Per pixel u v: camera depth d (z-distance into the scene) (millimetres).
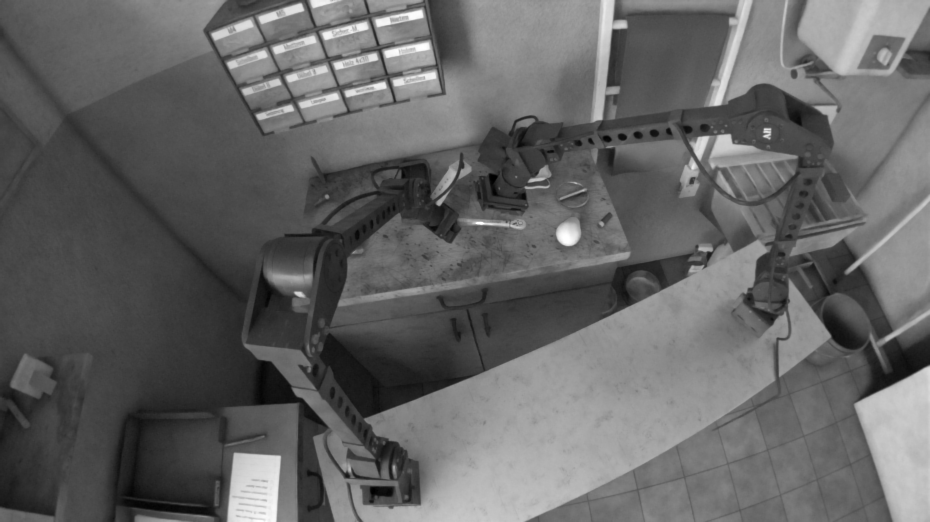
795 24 941
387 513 740
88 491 779
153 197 1236
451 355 1487
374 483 641
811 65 981
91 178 1003
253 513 869
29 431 576
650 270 1952
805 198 557
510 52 1015
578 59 1047
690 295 911
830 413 1421
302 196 1354
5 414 610
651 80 1023
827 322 1603
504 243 1052
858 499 1192
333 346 1834
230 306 1722
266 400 1724
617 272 1971
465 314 1228
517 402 837
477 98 1128
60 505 499
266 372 1800
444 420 835
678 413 773
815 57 954
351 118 1130
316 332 403
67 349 841
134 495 896
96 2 684
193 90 955
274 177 1266
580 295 1218
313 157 1225
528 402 834
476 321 1276
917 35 918
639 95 1065
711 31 891
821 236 1201
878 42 721
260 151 1172
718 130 552
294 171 1259
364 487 682
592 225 1049
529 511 715
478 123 1202
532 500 725
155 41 813
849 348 1443
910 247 1397
